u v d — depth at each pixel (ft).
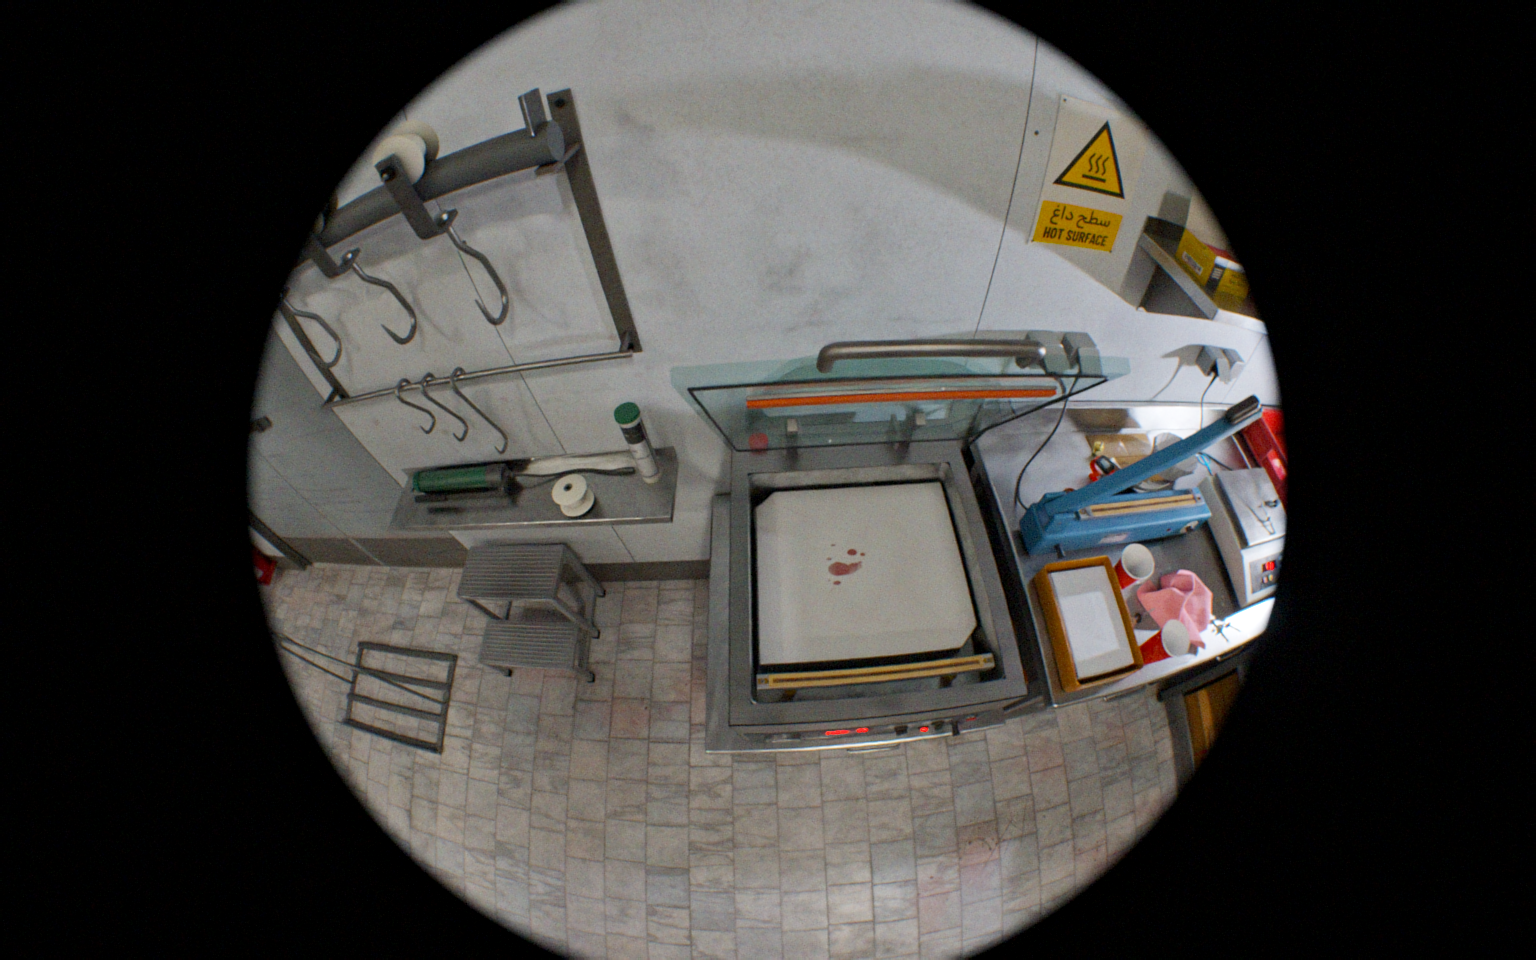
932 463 3.173
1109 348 3.061
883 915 3.611
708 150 2.034
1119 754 4.267
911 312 2.887
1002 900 3.495
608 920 3.630
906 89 1.759
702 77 1.719
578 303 2.738
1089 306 2.765
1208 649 2.446
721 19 1.478
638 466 3.695
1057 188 2.097
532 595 4.626
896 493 3.269
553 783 4.614
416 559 6.108
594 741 4.935
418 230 1.718
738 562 2.813
